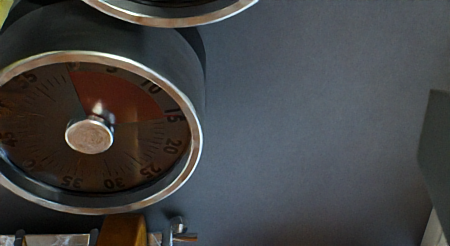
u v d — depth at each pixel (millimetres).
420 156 99
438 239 325
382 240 344
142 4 214
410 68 283
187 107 232
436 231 324
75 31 223
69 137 237
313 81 283
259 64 276
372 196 325
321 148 305
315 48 274
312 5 262
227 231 331
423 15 269
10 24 241
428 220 338
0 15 206
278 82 282
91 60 218
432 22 271
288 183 316
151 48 229
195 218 324
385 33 272
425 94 292
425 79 287
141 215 291
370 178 318
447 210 89
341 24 268
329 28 269
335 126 298
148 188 258
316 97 288
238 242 336
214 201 319
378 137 304
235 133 296
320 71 280
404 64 282
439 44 277
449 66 284
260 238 336
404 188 324
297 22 266
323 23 267
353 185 320
